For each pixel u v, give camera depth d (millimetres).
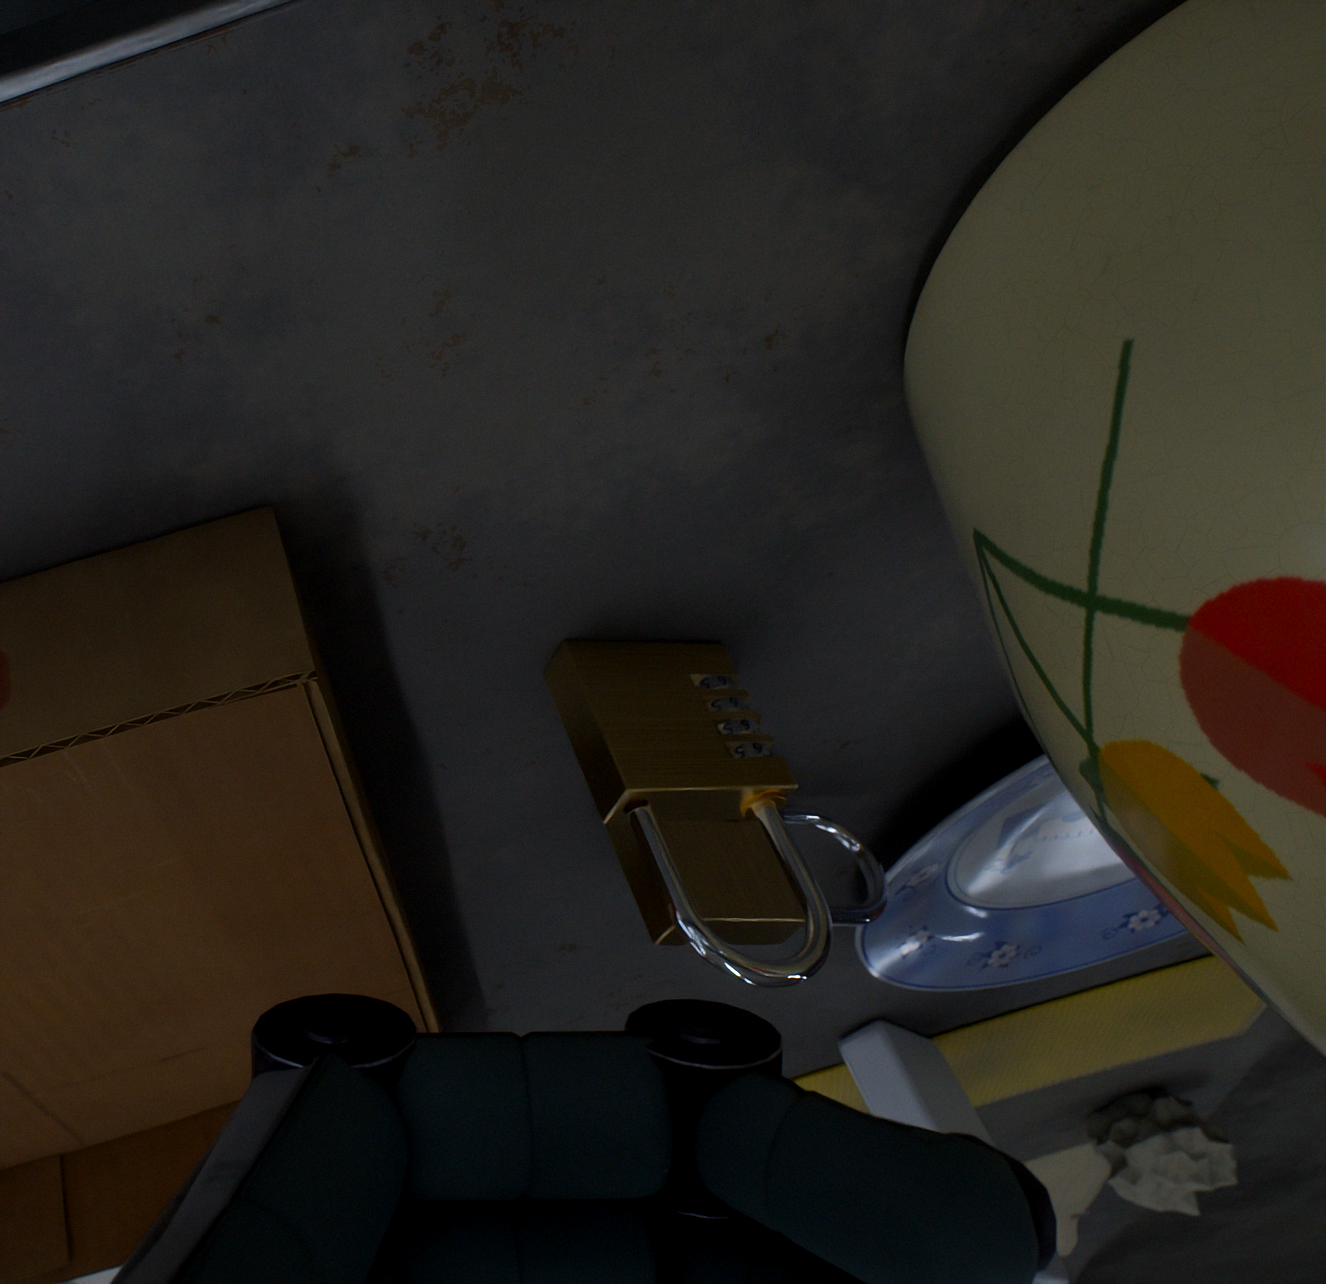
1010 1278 99
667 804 332
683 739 340
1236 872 207
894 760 444
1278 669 191
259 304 253
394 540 310
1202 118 223
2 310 242
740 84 240
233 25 212
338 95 225
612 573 337
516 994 521
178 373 261
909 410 298
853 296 284
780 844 331
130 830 370
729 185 256
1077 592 223
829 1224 105
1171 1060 791
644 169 249
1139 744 216
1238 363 199
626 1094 116
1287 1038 3672
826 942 313
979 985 565
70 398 260
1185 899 226
